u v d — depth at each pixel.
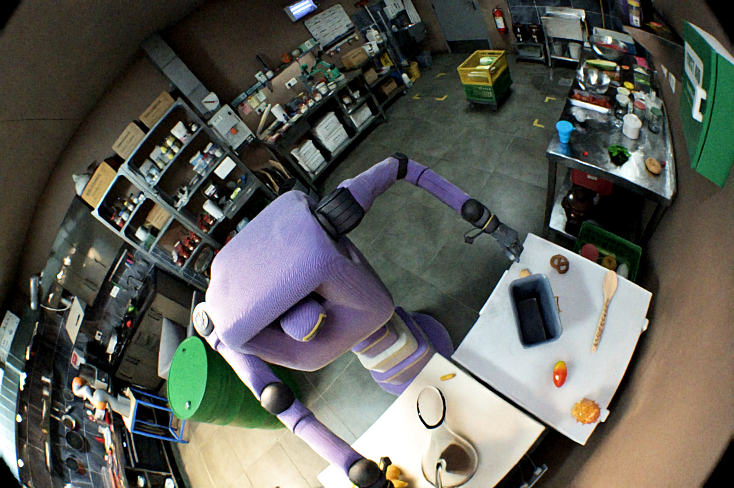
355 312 0.723
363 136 3.571
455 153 2.535
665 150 0.618
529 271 0.810
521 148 2.158
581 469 0.369
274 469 1.531
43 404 0.840
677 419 0.124
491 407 0.581
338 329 0.731
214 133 2.620
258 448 1.700
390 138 3.226
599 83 1.000
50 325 1.642
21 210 0.909
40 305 1.335
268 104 2.864
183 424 2.038
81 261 1.790
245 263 0.638
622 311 0.549
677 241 0.456
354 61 3.105
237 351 0.610
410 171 0.828
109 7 0.540
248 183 2.910
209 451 1.844
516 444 0.481
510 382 0.651
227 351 0.620
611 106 0.859
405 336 1.153
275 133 2.869
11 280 0.966
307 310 0.612
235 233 3.255
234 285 0.613
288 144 2.779
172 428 2.129
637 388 0.378
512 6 2.441
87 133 1.614
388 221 2.455
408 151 2.906
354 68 3.153
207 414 1.179
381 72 3.529
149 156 2.298
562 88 2.300
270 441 1.705
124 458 1.259
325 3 2.752
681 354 0.229
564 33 1.983
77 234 1.691
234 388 1.362
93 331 2.238
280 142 2.679
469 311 1.656
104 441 1.346
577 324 0.627
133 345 2.298
